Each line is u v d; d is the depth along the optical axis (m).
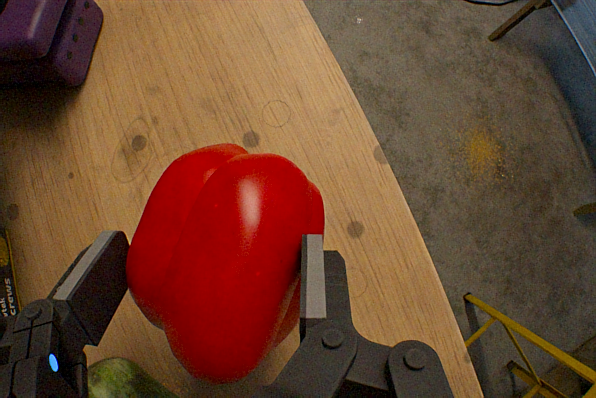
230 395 0.199
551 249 1.109
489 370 1.066
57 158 0.213
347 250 0.209
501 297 1.091
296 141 0.215
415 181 1.126
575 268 1.102
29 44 0.151
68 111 0.216
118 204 0.210
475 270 1.100
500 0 1.207
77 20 0.189
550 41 1.193
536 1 0.932
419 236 0.210
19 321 0.072
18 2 0.150
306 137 0.215
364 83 1.157
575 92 1.172
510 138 1.146
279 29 0.222
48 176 0.211
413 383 0.063
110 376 0.162
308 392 0.062
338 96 0.218
